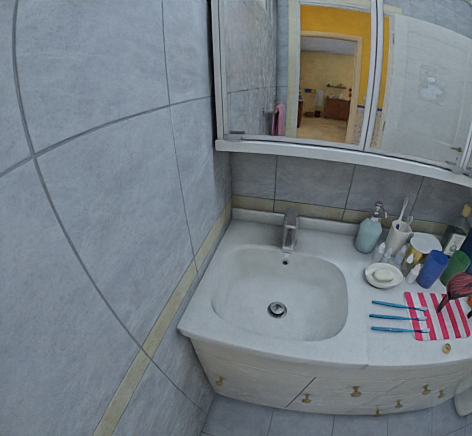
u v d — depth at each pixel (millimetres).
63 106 161
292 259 692
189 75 382
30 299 146
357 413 717
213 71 482
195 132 453
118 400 262
